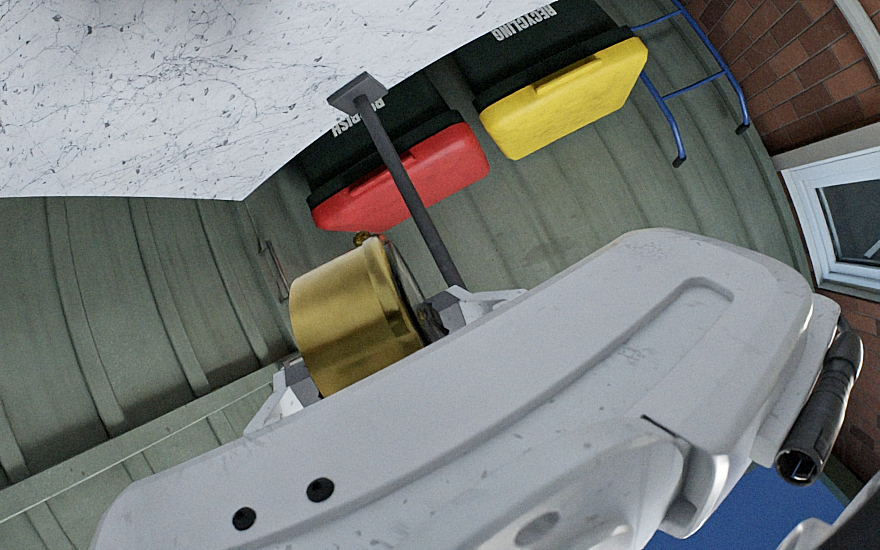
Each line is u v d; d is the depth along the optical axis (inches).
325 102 16.37
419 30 14.10
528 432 2.44
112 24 5.54
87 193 10.72
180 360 20.41
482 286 57.96
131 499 2.33
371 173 35.36
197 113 11.71
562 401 2.60
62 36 4.45
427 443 2.52
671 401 2.05
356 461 2.52
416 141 34.45
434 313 5.44
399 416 2.88
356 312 4.72
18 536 4.71
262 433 3.10
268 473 2.56
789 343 1.97
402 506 2.14
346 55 13.62
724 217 47.52
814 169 37.45
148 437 15.02
